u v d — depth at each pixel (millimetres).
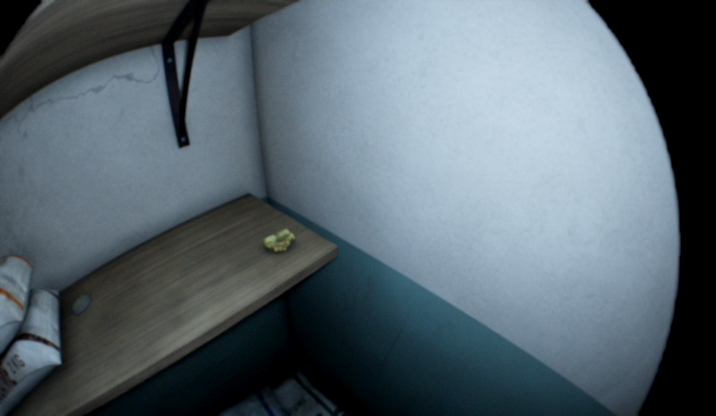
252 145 504
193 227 447
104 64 200
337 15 218
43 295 209
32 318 156
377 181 327
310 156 410
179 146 383
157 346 236
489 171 199
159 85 296
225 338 742
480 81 157
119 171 320
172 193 422
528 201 175
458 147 215
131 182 347
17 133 123
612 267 103
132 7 96
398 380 531
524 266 203
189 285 321
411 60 197
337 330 659
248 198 536
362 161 330
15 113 100
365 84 258
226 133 445
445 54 166
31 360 122
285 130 426
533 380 221
